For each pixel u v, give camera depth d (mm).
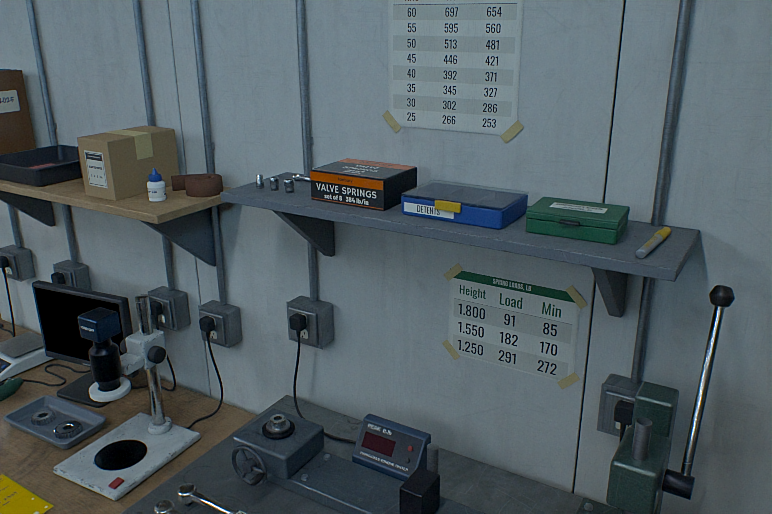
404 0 1323
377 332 1611
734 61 1066
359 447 1509
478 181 1357
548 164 1272
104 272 2118
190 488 1396
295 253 1673
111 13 1762
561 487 1469
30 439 1799
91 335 1549
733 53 1063
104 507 1550
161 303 1905
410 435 1466
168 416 1896
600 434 1382
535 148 1276
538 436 1461
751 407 1209
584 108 1207
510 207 1185
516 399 1462
